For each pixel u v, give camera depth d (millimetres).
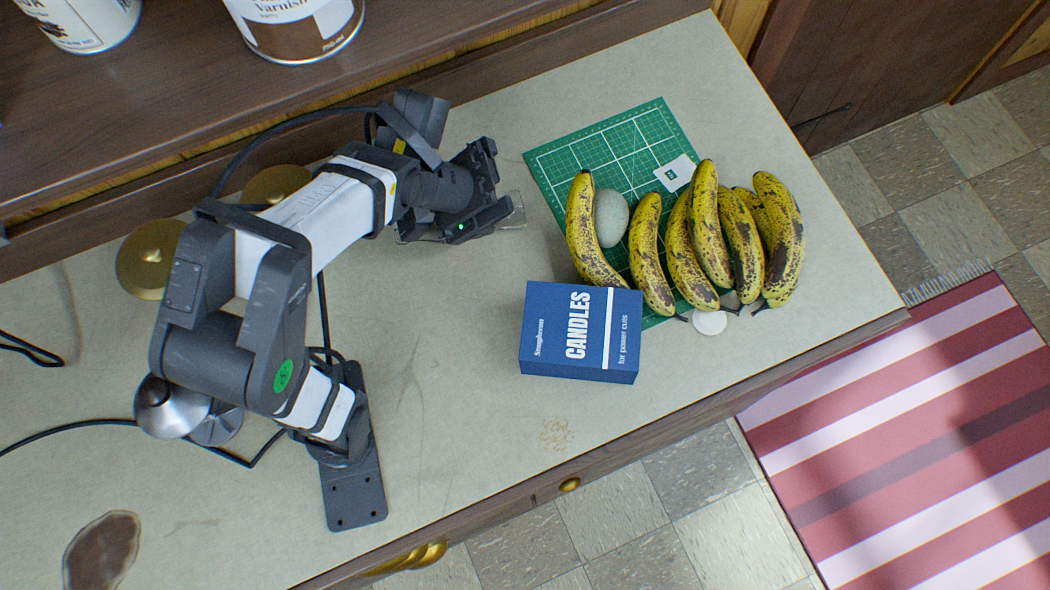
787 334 940
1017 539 1684
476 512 874
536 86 1075
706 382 921
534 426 907
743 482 1746
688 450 1774
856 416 1786
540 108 1062
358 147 715
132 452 907
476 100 1069
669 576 1679
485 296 966
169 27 633
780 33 1285
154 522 879
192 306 523
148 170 942
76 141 596
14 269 970
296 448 905
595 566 1690
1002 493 1719
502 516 1408
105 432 917
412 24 628
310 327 957
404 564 1089
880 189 1997
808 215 995
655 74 1077
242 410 860
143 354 950
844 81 1652
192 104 606
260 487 890
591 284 932
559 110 1060
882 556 1678
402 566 1090
